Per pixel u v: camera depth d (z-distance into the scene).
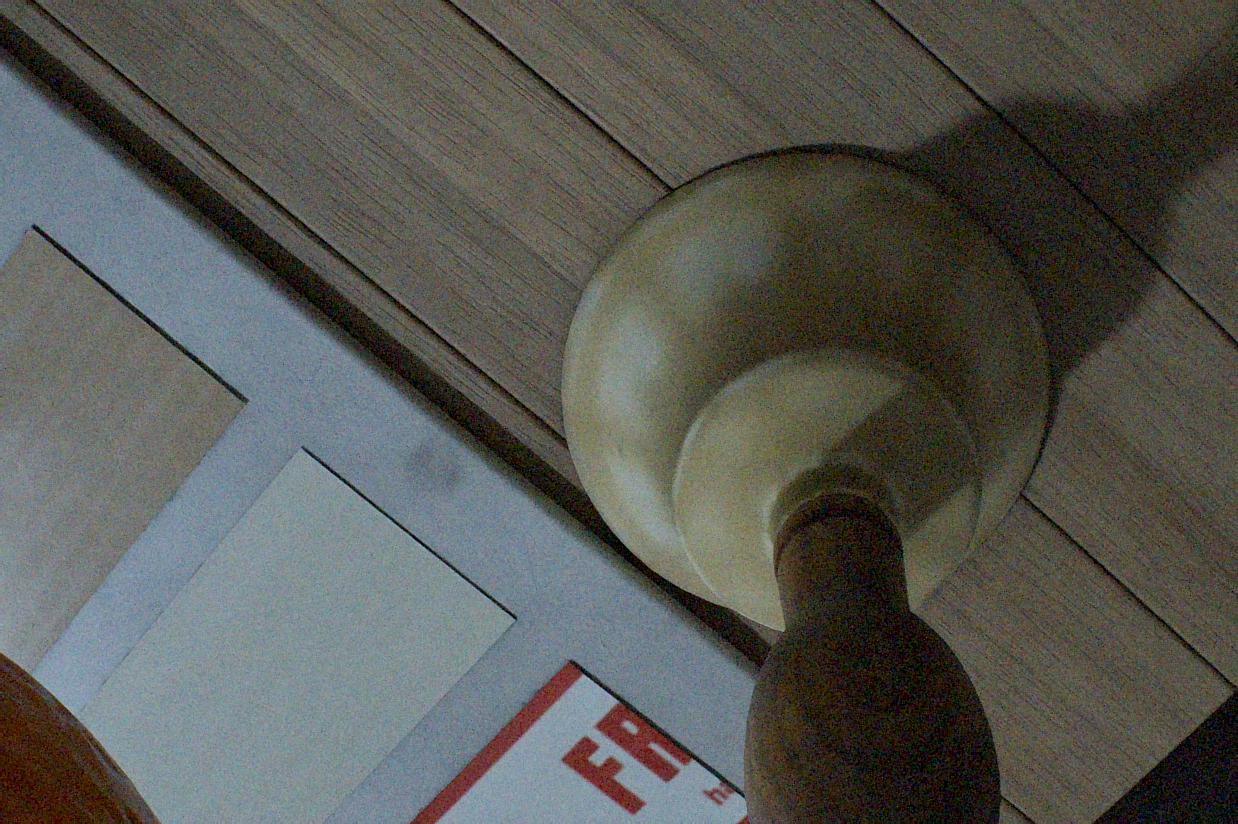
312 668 0.310
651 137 0.283
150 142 0.287
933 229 0.276
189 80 0.284
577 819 0.316
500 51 0.280
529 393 0.298
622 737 0.310
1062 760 0.316
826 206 0.274
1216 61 0.274
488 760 0.313
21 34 0.282
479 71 0.281
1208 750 1.307
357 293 0.294
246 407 0.295
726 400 0.241
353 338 0.294
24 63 0.284
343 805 0.319
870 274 0.265
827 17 0.276
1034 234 0.285
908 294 0.264
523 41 0.279
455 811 0.317
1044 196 0.283
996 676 0.311
